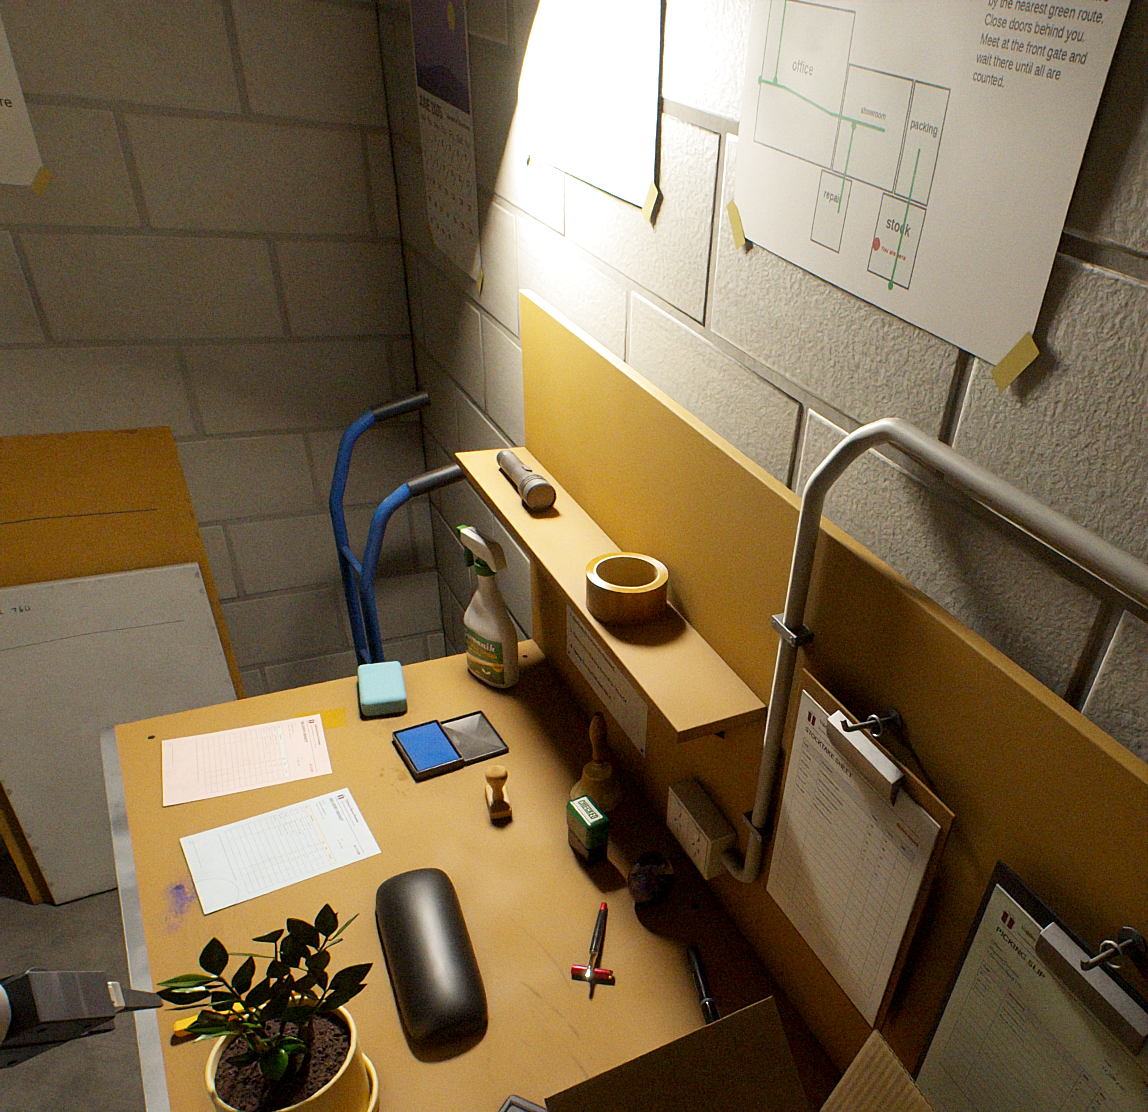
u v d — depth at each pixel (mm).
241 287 1807
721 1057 826
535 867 1254
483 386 1699
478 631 1500
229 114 1651
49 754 1956
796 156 800
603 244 1157
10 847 2007
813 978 1074
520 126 1272
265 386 1928
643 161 1019
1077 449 634
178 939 1083
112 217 1640
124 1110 1760
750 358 946
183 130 1628
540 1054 1037
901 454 789
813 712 881
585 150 1124
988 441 700
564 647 1544
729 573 1006
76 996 732
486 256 1520
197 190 1685
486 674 1542
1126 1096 654
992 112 621
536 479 1275
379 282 1938
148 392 1817
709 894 1263
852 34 713
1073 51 561
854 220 760
